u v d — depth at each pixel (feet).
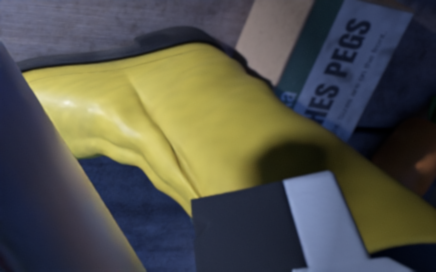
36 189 0.235
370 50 1.344
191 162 1.082
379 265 0.190
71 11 1.335
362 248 0.198
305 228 0.214
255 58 1.394
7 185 0.223
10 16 1.311
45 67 1.342
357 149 1.692
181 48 1.336
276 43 1.339
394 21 1.323
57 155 0.274
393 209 0.855
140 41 1.367
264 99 1.126
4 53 0.309
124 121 1.208
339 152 0.977
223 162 1.022
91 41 1.377
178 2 1.380
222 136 1.064
